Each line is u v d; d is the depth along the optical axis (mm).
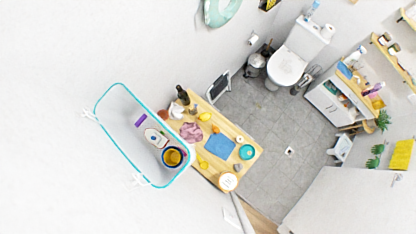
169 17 447
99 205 150
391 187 563
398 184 549
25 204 66
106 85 434
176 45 596
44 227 68
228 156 860
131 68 483
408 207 395
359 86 1066
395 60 671
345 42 1017
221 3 593
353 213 750
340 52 1139
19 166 83
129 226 160
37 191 87
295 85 1661
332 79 1185
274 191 1536
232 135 889
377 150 1007
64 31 213
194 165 854
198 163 856
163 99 842
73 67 289
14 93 125
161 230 201
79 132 240
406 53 594
